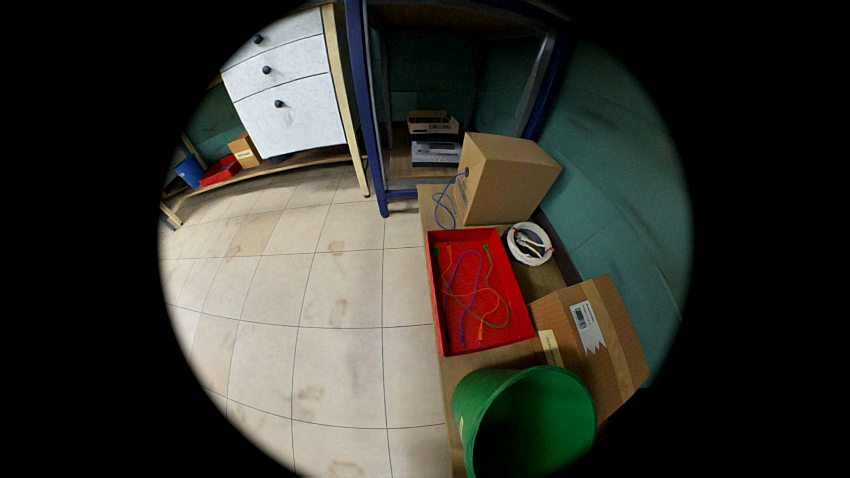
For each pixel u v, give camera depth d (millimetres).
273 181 925
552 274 439
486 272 436
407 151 821
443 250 472
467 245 485
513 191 420
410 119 924
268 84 325
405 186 892
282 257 599
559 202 460
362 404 348
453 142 803
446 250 472
